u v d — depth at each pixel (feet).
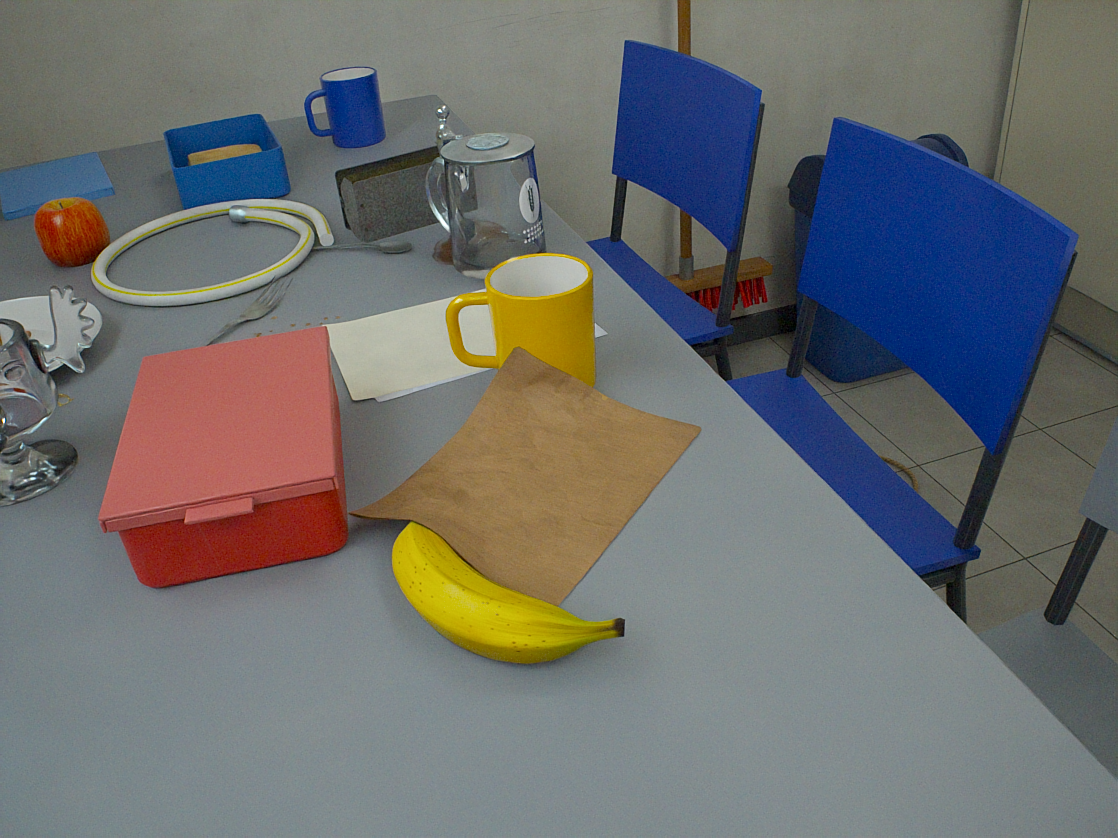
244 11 5.275
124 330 3.005
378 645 1.791
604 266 3.147
